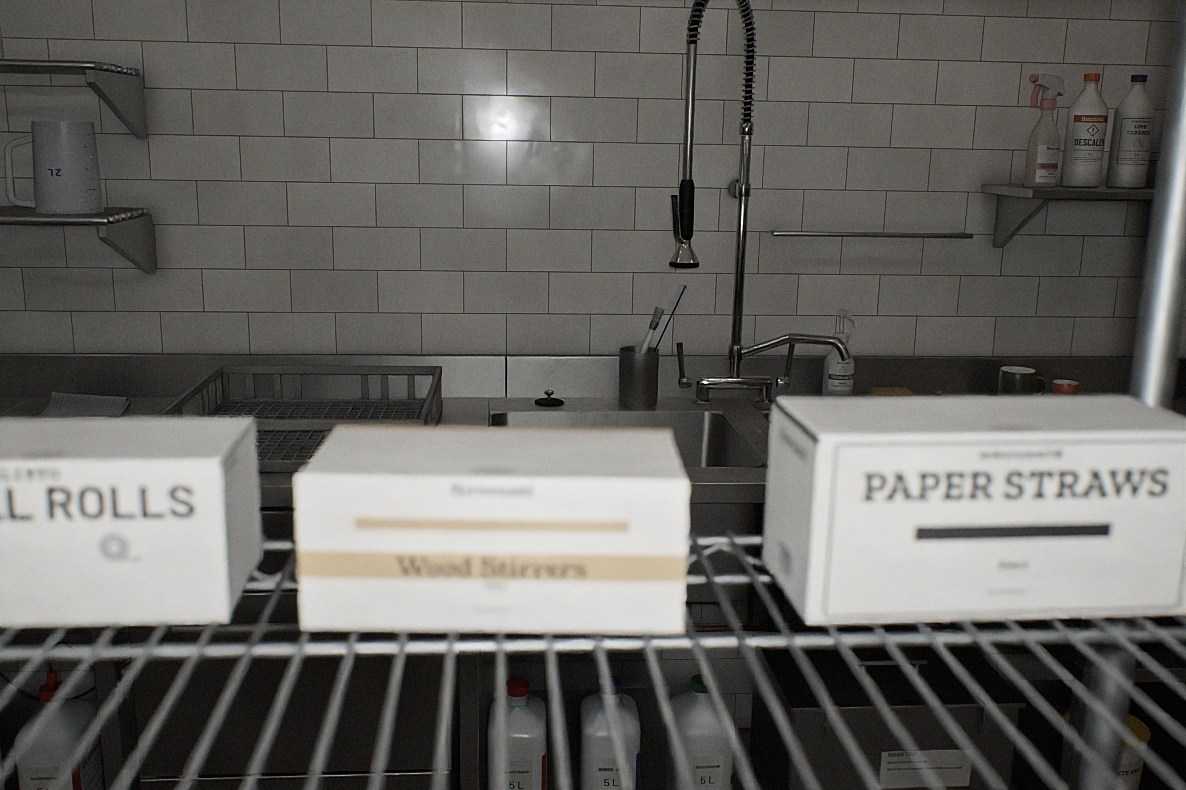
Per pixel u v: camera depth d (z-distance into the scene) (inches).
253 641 21.45
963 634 22.71
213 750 85.09
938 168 105.04
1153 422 23.19
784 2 100.57
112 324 102.47
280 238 101.88
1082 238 107.64
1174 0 103.18
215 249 101.66
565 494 21.36
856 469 21.90
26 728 86.25
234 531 22.70
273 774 86.25
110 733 82.96
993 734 95.27
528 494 21.35
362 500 21.34
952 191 105.63
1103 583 23.03
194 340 103.37
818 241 105.74
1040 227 107.07
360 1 97.83
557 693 19.72
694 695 91.13
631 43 100.37
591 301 105.38
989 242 107.02
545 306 105.15
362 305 103.82
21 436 22.77
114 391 103.32
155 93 98.25
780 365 107.63
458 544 21.53
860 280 106.90
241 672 20.30
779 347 107.79
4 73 96.94
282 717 84.91
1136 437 22.37
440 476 21.32
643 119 101.95
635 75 101.02
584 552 21.60
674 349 107.04
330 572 21.66
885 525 22.22
